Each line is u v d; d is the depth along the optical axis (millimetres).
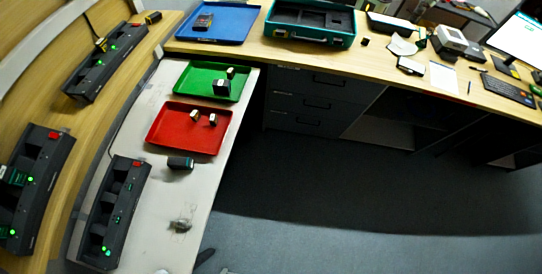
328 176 1665
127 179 676
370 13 1131
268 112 1464
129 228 661
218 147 810
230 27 1024
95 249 593
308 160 1713
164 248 644
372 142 1682
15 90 373
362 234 1480
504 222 1527
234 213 1506
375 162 1736
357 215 1543
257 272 1329
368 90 1065
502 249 1409
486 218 1547
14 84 365
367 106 1200
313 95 1196
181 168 751
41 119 472
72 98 507
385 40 1067
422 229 1504
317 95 1189
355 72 941
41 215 367
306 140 1785
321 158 1726
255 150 1723
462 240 1460
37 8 340
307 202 1571
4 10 265
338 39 922
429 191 1647
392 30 1073
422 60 1024
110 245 574
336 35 931
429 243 1453
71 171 430
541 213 1562
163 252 637
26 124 427
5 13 271
